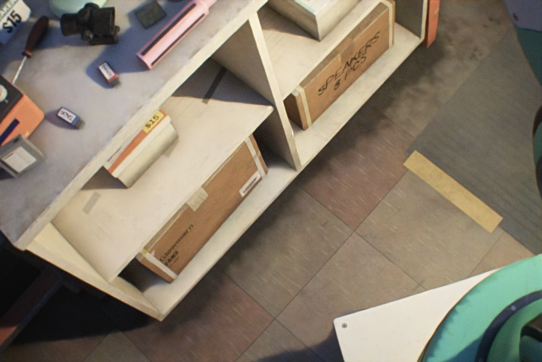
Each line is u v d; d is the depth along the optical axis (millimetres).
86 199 1378
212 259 1686
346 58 1651
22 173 971
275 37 1448
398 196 1779
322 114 1780
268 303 1729
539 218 1701
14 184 967
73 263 1153
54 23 1060
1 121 913
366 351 1343
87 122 985
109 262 1324
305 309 1712
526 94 1824
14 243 935
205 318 1737
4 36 1055
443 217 1744
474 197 1745
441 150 1801
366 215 1774
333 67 1631
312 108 1705
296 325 1701
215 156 1371
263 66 1233
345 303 1703
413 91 1876
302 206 1805
